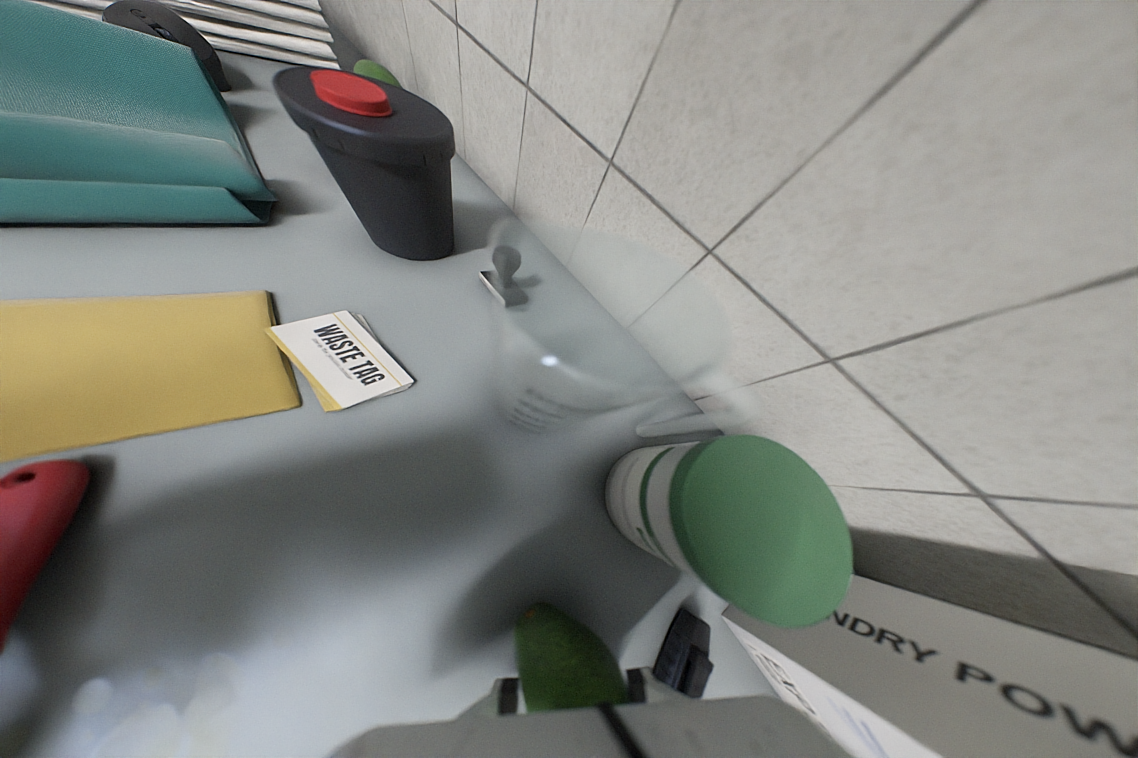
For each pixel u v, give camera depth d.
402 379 0.217
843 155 0.136
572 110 0.230
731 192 0.179
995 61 0.099
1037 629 0.185
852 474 0.222
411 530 0.179
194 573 0.142
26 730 0.110
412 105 0.196
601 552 0.208
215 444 0.168
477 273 0.302
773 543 0.139
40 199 0.181
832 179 0.143
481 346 0.260
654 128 0.192
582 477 0.231
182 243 0.218
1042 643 0.129
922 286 0.140
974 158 0.111
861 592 0.186
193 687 0.127
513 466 0.218
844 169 0.138
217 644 0.134
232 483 0.163
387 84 0.199
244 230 0.240
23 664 0.117
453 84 0.324
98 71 0.236
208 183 0.212
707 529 0.131
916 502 0.198
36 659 0.118
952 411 0.157
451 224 0.270
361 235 0.277
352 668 0.144
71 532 0.136
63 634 0.123
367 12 0.374
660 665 0.180
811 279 0.172
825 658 0.158
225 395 0.179
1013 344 0.129
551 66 0.223
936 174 0.120
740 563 0.128
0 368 0.153
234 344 0.193
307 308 0.225
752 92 0.147
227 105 0.303
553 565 0.194
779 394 0.231
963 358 0.143
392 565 0.168
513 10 0.221
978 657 0.133
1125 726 0.101
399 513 0.181
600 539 0.212
